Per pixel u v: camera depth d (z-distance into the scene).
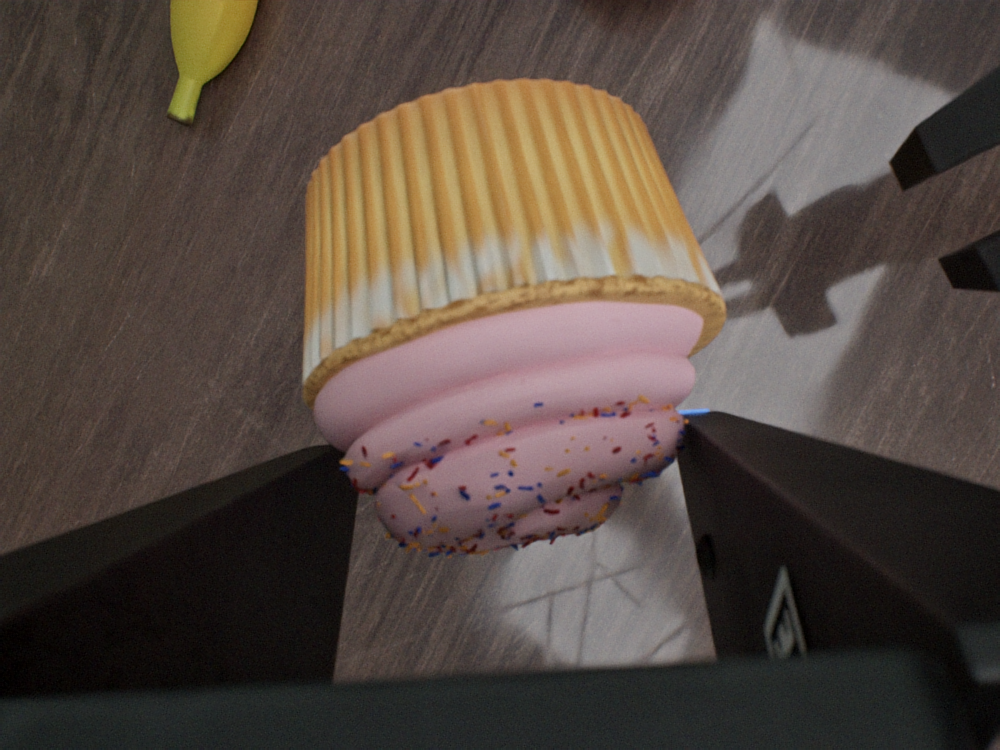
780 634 0.071
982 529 0.052
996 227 0.328
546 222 0.099
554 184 0.099
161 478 0.379
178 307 0.375
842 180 0.335
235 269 0.371
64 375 0.383
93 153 0.378
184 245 0.374
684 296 0.102
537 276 0.095
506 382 0.097
